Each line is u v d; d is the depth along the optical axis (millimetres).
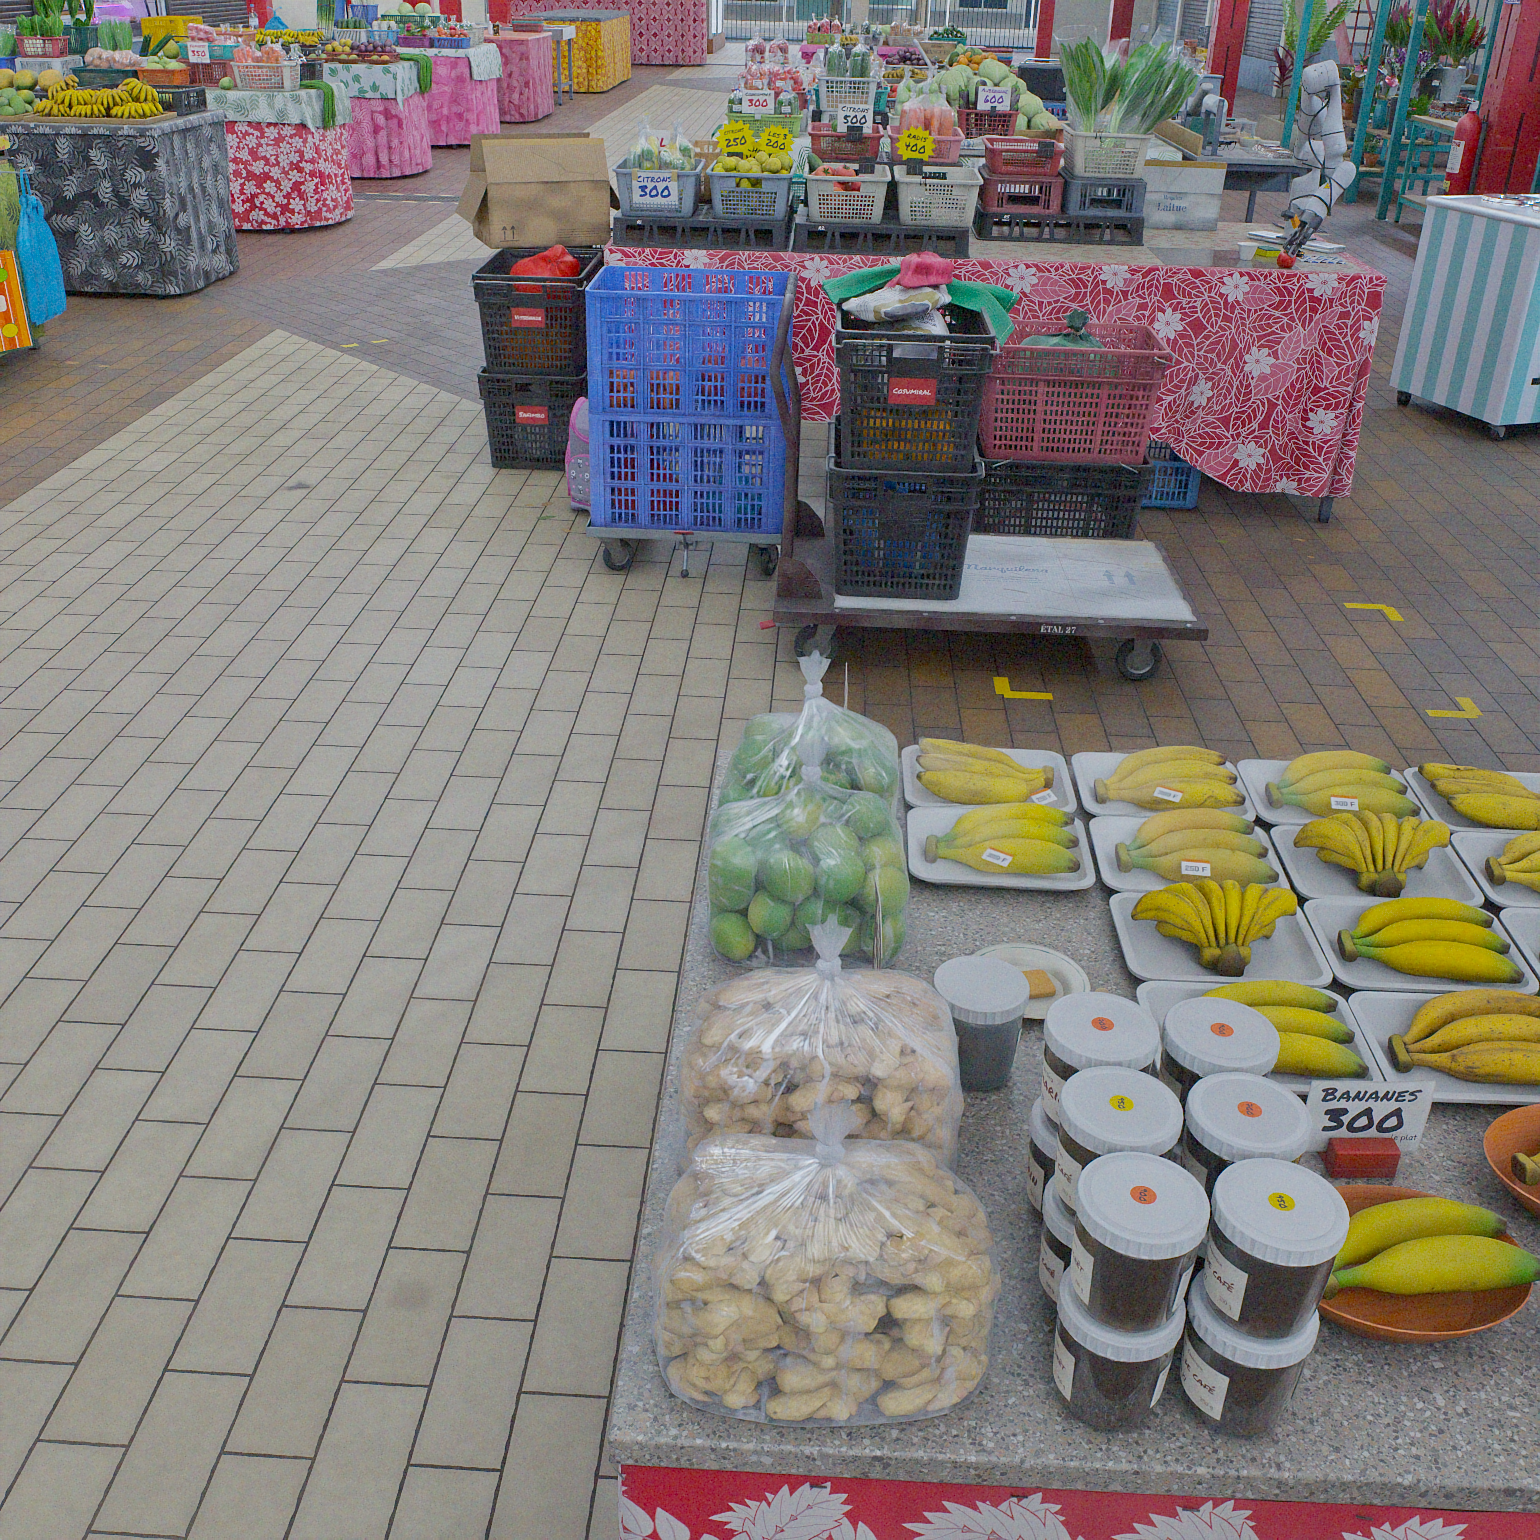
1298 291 5071
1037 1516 1056
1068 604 4147
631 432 5013
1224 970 1494
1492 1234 1153
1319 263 5237
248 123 10003
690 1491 1059
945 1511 1056
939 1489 1045
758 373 4505
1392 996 1464
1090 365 4777
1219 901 1524
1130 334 5168
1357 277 5045
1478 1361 1103
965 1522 1061
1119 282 5089
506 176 5794
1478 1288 1116
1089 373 4770
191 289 8440
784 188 5054
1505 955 1540
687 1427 1038
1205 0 29615
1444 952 1500
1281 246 5540
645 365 4507
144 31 15064
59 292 7061
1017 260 5101
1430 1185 1264
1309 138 5152
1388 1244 1150
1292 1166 1013
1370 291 5063
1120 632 4048
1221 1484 1022
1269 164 8176
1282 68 15739
